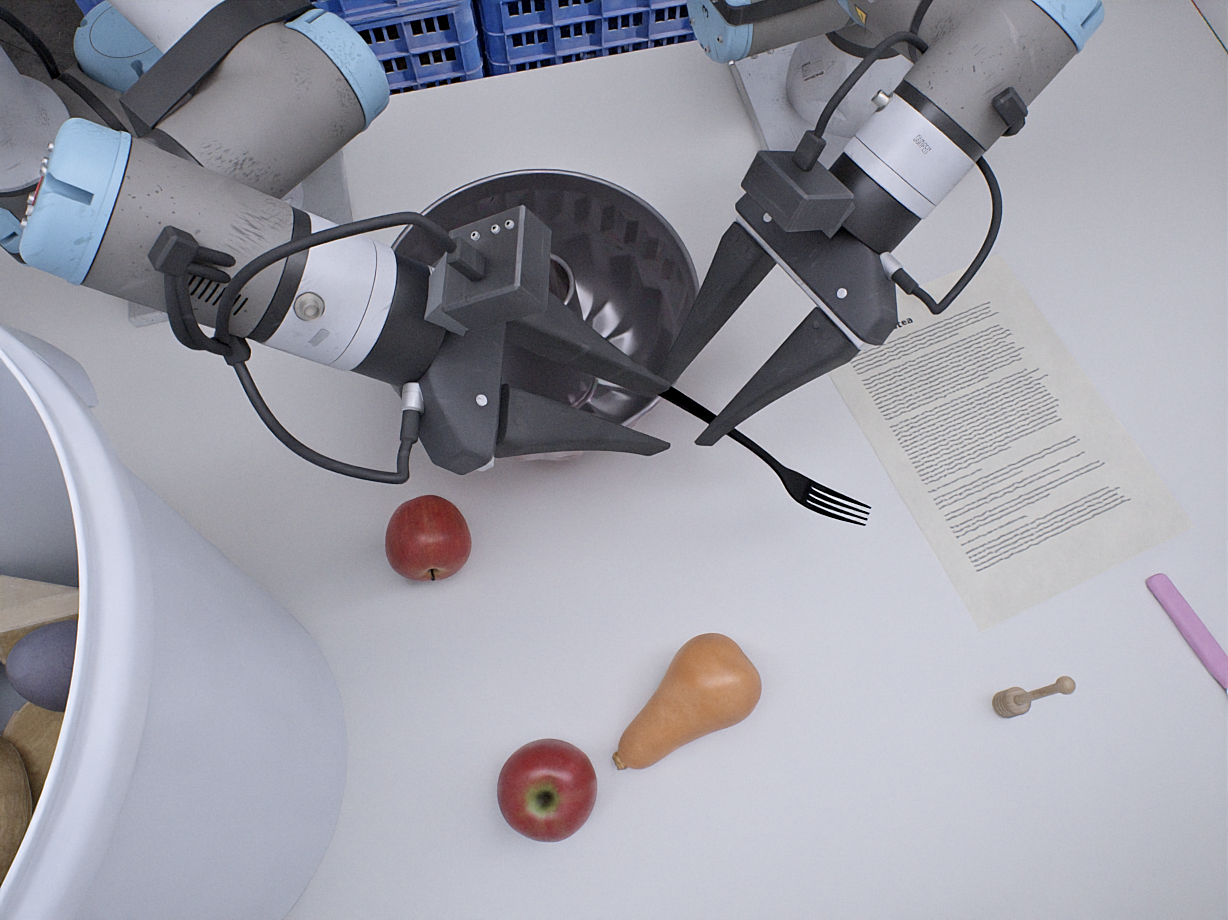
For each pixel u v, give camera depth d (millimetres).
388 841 644
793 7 703
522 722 677
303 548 728
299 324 387
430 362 425
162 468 754
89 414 357
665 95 913
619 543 731
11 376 390
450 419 427
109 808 300
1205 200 868
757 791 659
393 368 422
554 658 695
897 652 698
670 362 603
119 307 815
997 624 707
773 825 650
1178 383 790
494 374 448
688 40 1721
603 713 680
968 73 469
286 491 747
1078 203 865
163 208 344
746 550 729
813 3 708
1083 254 842
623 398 768
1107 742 672
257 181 443
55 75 662
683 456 761
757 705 682
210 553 487
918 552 729
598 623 706
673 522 738
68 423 341
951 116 478
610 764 666
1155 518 740
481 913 627
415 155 882
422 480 751
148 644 325
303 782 546
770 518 740
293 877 575
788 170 467
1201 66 936
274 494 746
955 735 674
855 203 507
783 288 825
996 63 464
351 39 454
